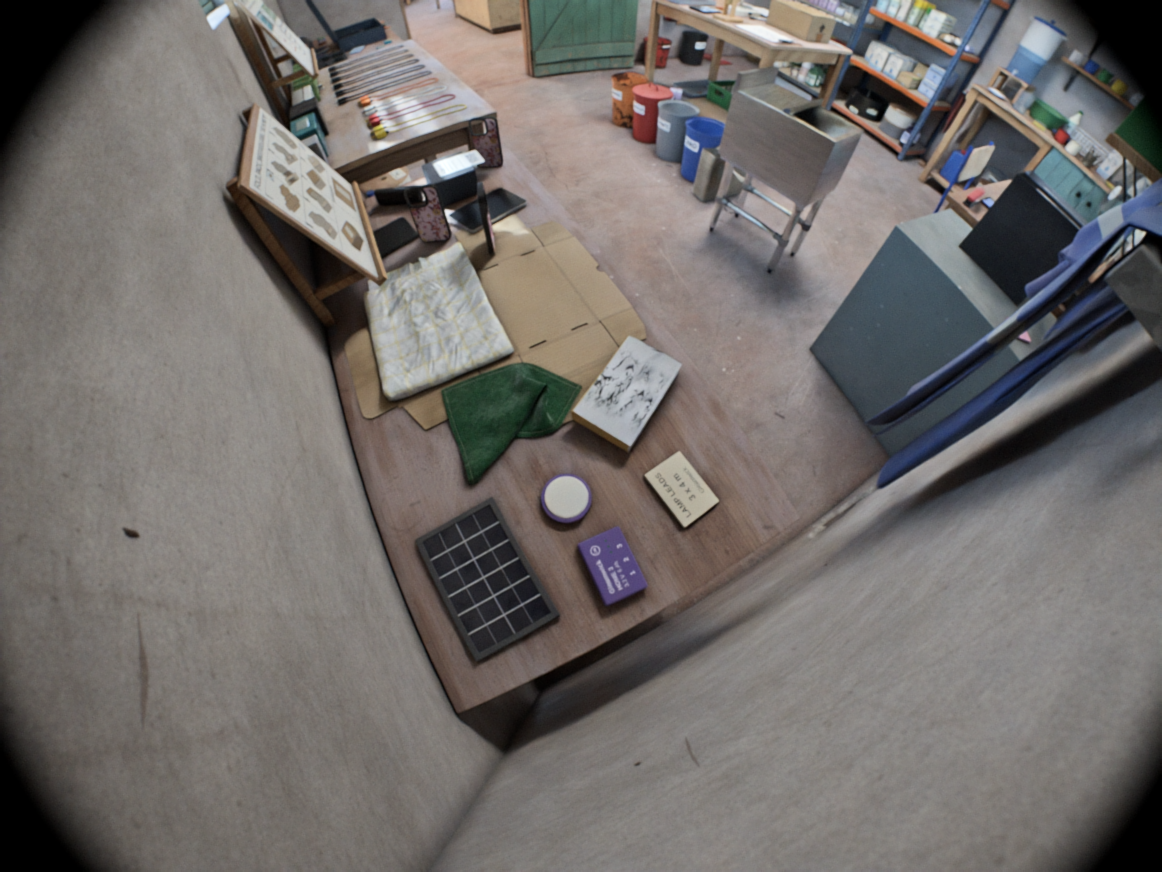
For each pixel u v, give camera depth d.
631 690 0.624
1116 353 0.346
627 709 0.524
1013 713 0.114
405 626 0.524
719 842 0.160
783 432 1.540
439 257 0.824
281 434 0.423
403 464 0.647
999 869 0.062
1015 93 1.677
